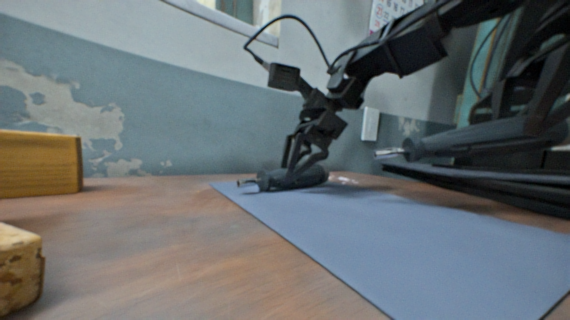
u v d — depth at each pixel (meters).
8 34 0.332
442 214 0.255
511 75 0.321
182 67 0.435
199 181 0.389
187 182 0.374
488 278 0.131
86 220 0.189
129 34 0.392
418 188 0.445
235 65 0.492
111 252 0.138
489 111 0.878
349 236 0.170
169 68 0.423
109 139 0.389
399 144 0.892
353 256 0.139
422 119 0.963
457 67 1.054
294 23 0.563
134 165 0.410
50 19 0.349
